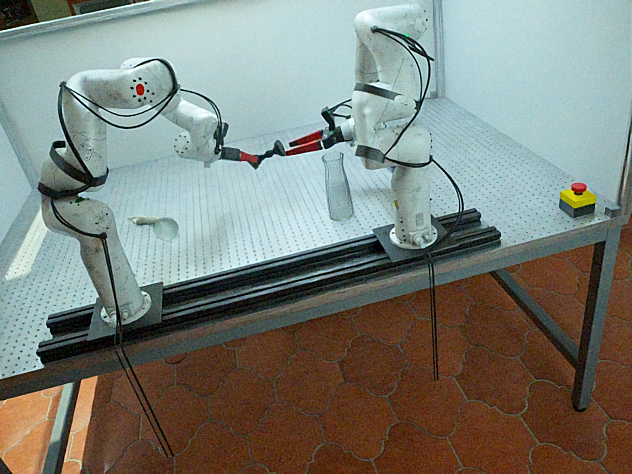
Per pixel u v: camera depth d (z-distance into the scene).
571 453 1.756
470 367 2.135
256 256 1.549
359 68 1.466
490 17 1.908
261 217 1.746
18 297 1.553
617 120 1.407
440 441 1.869
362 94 1.230
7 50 2.016
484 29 1.971
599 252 1.534
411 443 1.880
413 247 1.374
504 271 2.267
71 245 1.780
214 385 2.262
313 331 2.460
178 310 1.318
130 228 1.821
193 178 2.106
